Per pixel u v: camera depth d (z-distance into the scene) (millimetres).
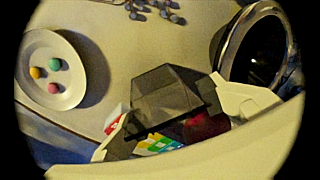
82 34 101
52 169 54
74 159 301
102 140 184
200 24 121
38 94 109
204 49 139
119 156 67
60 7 81
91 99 141
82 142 263
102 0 89
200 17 117
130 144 74
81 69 108
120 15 101
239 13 68
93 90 135
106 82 134
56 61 98
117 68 129
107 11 96
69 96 123
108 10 96
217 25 125
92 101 143
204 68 154
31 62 93
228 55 75
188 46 133
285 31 77
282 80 254
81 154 291
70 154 284
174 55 135
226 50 73
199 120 148
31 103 119
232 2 112
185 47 133
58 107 123
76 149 275
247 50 130
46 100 116
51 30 80
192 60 144
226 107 55
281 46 92
